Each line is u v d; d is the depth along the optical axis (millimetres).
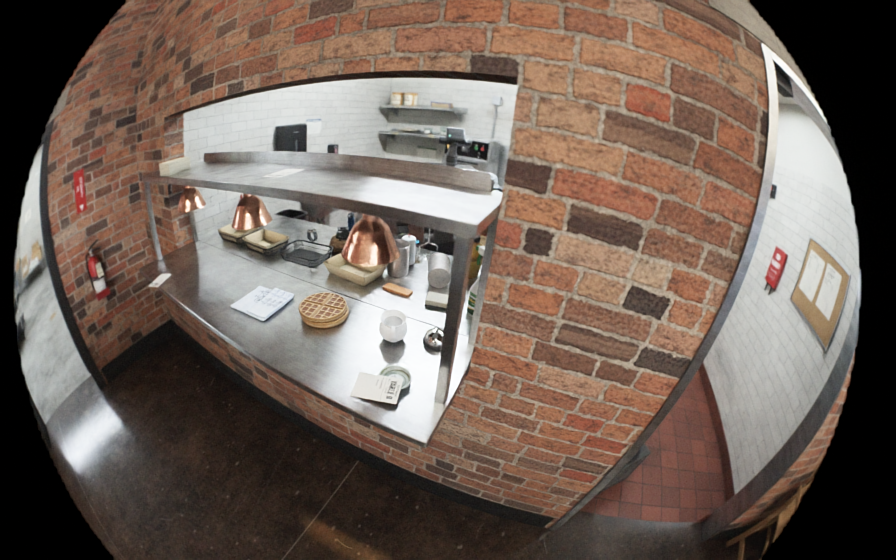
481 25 540
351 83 2984
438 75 705
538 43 519
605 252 665
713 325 595
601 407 839
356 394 829
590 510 1325
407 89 3608
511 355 885
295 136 2443
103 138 1052
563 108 568
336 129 3075
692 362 656
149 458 1151
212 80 878
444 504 1388
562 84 544
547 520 1211
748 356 1585
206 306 1073
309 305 1107
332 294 1188
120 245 1494
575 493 1056
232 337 950
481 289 968
